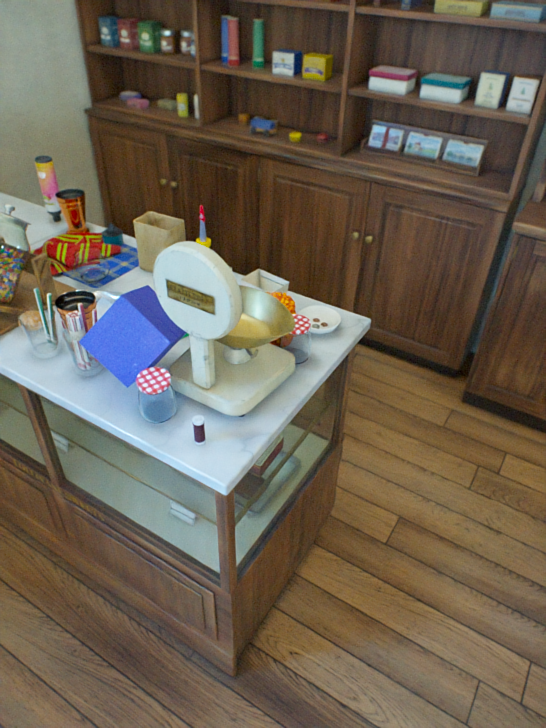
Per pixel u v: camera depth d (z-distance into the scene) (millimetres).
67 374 1246
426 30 2171
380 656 1650
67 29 2736
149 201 3072
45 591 1784
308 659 1638
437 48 2183
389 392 2580
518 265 2046
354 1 2029
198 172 2780
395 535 1978
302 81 2304
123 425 1126
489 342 2273
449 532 1993
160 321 1122
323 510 1822
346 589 1813
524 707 1551
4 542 1919
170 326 1140
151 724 1497
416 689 1581
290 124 2690
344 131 2331
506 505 2091
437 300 2439
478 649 1672
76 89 2897
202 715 1517
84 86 2932
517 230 1954
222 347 1256
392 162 2345
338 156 2379
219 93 2700
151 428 1121
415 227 2315
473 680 1603
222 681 1586
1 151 2663
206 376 1117
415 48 2224
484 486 2160
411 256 2395
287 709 1533
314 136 2603
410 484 2159
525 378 2274
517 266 2049
